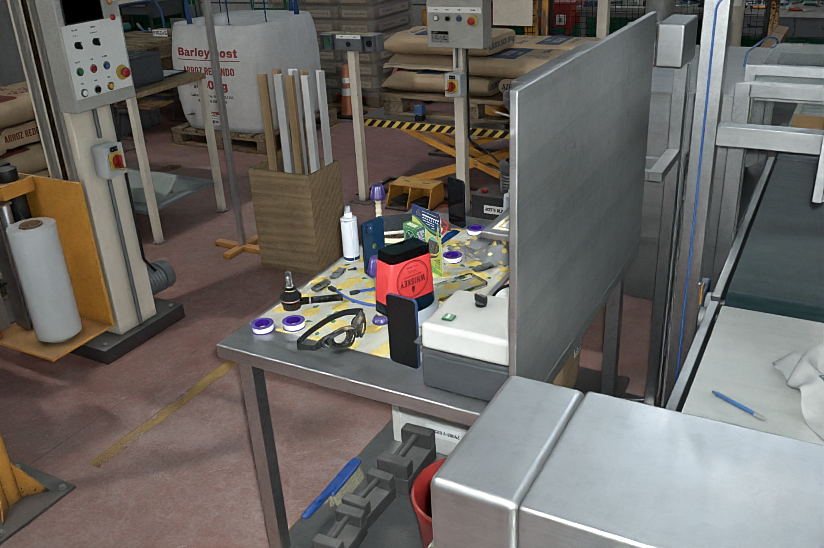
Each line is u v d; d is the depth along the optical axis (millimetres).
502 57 4644
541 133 1332
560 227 1517
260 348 1768
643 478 915
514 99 1214
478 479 928
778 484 893
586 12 6582
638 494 891
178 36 6180
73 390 3221
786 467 919
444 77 4837
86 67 2972
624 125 1836
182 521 2494
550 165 1402
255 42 5946
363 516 2053
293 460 2748
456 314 1554
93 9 2951
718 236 2515
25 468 2751
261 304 3849
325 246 4106
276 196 4020
